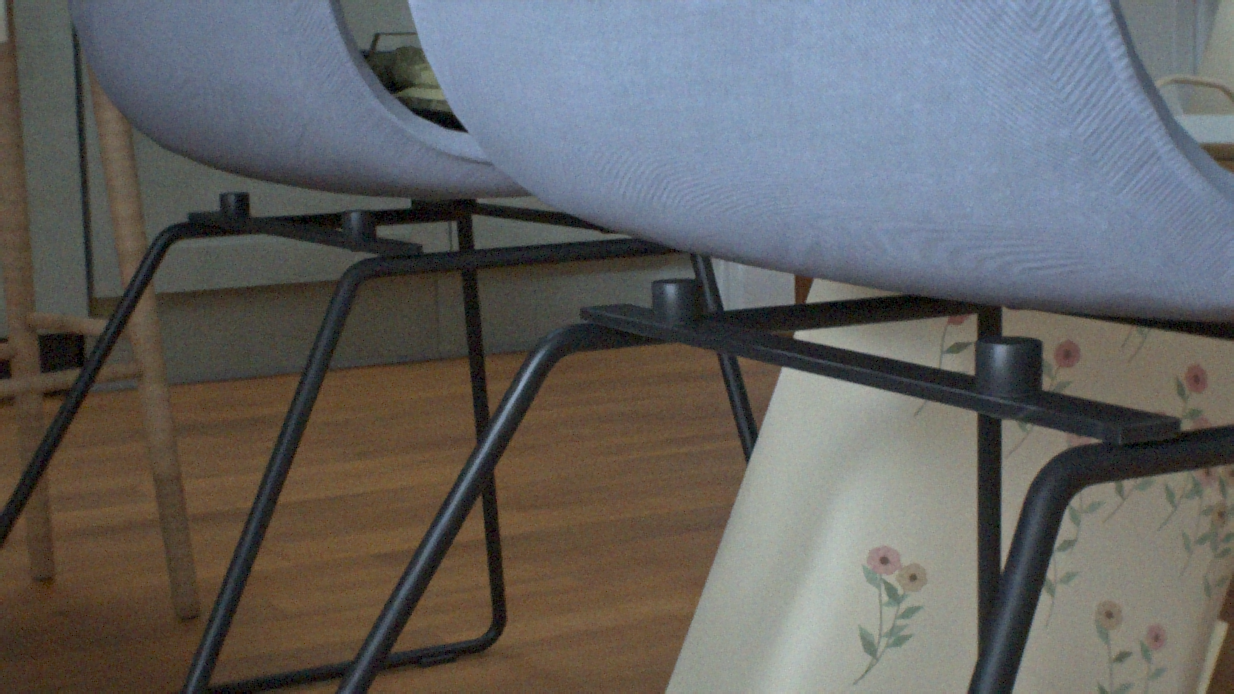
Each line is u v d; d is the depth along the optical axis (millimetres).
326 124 1204
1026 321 1180
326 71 1179
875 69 603
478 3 797
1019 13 557
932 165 612
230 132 1314
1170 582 1255
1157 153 570
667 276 3722
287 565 2127
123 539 2256
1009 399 676
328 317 1231
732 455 2646
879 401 1155
